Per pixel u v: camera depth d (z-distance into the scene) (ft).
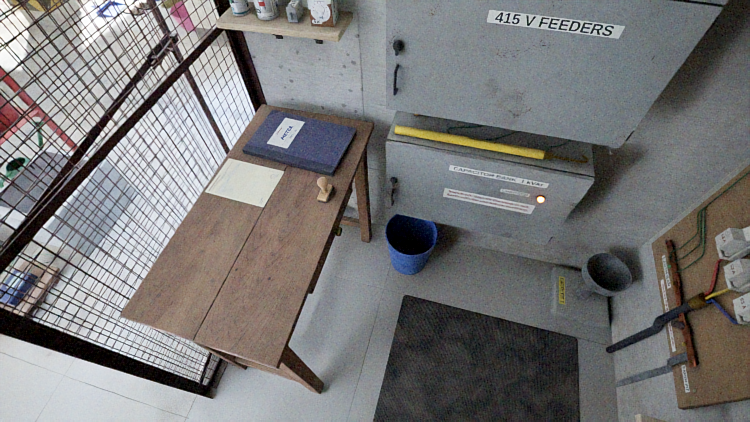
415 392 4.782
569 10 2.204
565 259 5.610
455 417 4.594
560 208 3.704
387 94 3.141
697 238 3.697
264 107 4.377
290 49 3.844
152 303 2.976
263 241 3.285
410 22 2.559
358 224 5.782
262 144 3.915
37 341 2.454
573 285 5.409
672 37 2.153
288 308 2.914
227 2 3.564
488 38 2.495
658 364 4.006
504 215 4.061
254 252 3.223
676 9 2.029
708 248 3.514
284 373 4.509
